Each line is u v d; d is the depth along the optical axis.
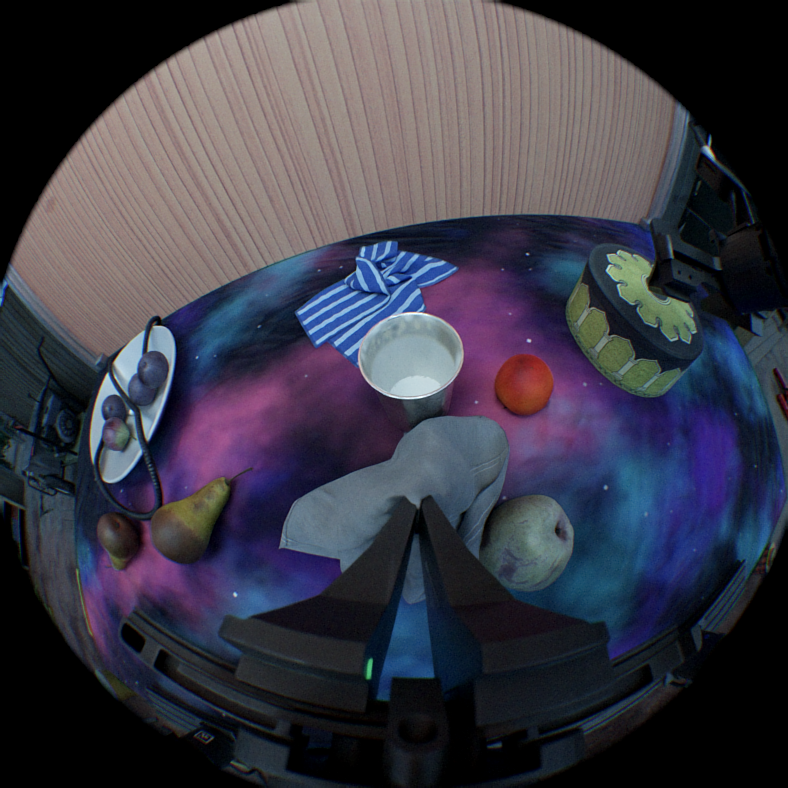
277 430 0.283
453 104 0.226
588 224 0.404
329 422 0.280
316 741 0.113
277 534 0.235
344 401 0.288
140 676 0.116
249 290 0.404
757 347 0.896
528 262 0.354
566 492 0.219
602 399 0.251
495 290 0.333
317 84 0.172
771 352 0.811
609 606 0.157
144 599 0.194
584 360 0.274
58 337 0.270
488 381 0.278
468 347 0.299
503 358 0.288
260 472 0.265
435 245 0.389
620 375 0.241
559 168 0.321
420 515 0.097
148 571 0.215
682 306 0.187
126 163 0.140
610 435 0.233
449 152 0.305
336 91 0.190
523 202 0.396
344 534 0.163
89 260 0.227
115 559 0.187
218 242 0.351
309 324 0.341
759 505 0.113
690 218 0.782
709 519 0.155
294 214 0.357
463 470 0.154
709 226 0.614
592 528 0.198
